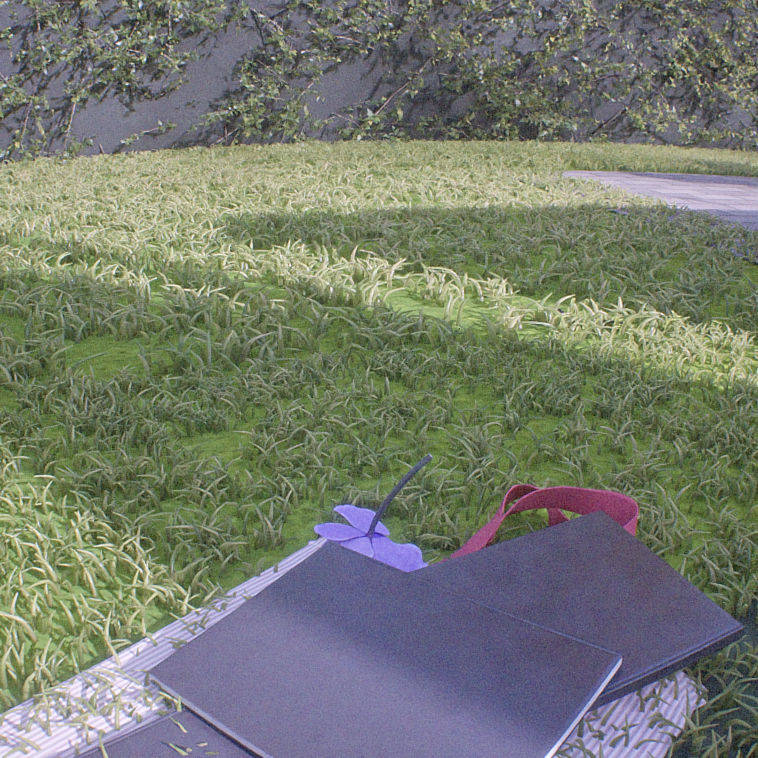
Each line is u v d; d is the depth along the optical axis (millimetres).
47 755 415
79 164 3660
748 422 848
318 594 531
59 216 2139
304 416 912
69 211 2224
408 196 2365
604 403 911
